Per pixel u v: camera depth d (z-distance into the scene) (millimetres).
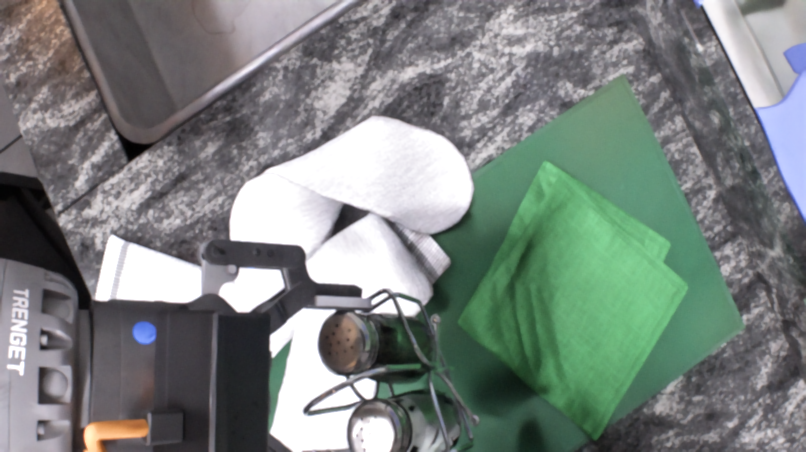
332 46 662
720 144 599
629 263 644
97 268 659
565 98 657
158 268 651
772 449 643
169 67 842
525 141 653
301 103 661
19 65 667
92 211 661
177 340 305
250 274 646
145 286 651
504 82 658
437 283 651
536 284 645
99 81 663
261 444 305
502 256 645
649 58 657
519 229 647
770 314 647
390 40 661
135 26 829
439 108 658
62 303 338
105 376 337
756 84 533
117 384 339
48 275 349
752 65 526
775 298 627
